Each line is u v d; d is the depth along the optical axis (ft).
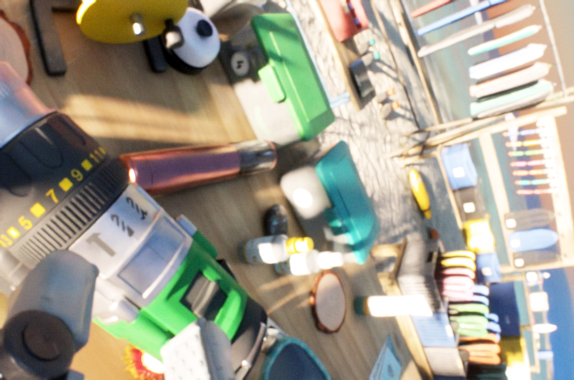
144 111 1.274
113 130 1.157
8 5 0.912
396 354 2.638
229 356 0.304
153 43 1.319
